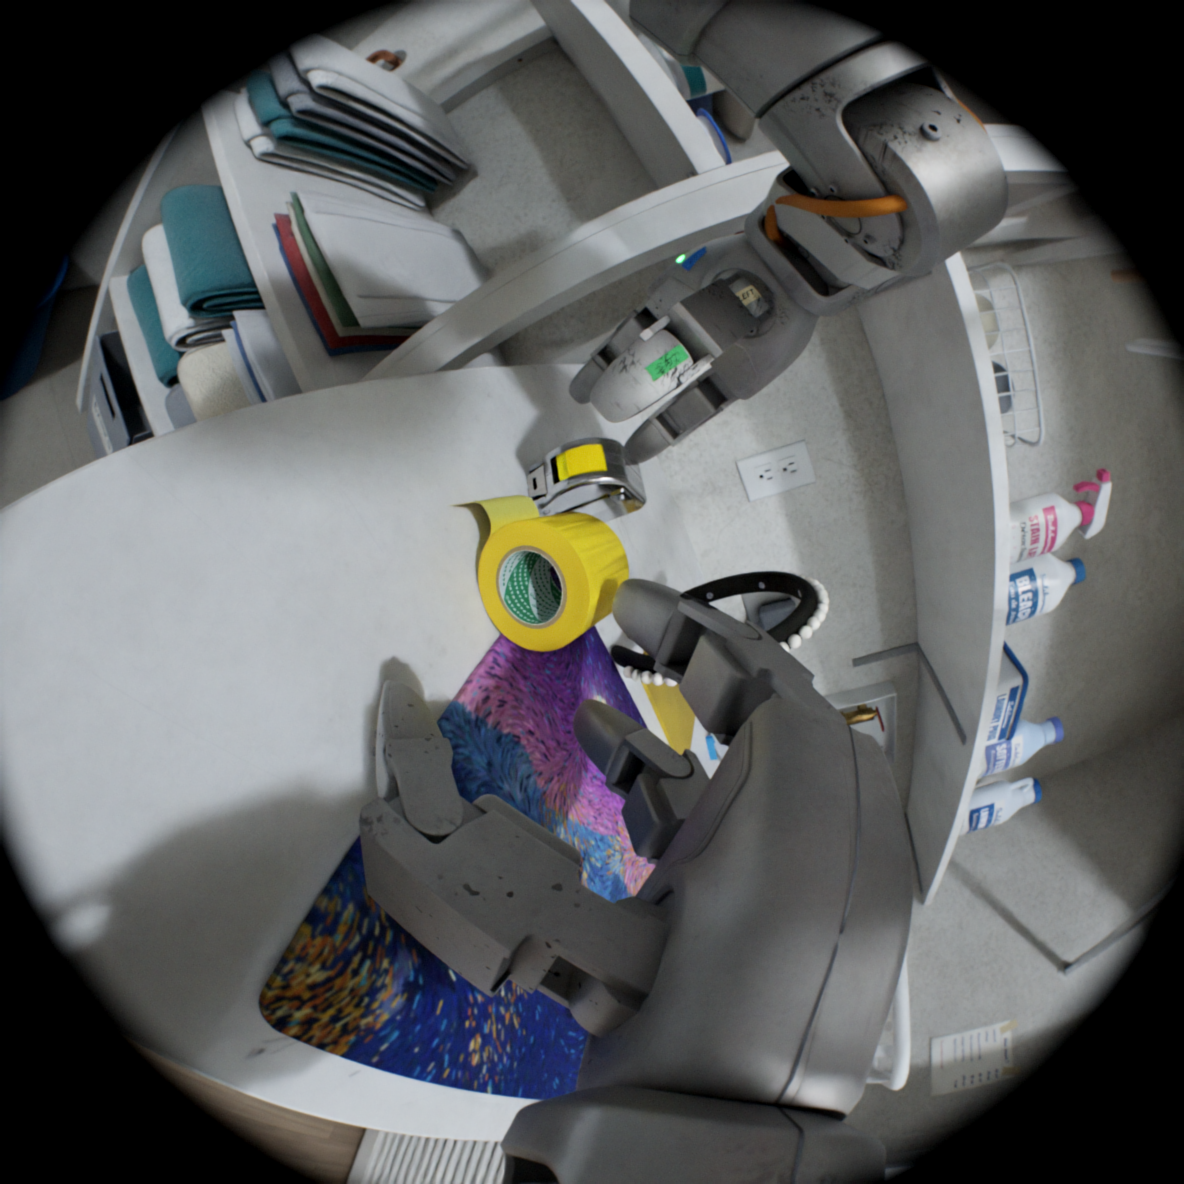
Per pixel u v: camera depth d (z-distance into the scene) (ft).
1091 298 0.853
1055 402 1.257
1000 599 1.110
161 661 0.227
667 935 0.188
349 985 0.257
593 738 0.547
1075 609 1.722
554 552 0.550
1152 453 1.040
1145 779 1.559
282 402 0.369
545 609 0.656
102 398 1.162
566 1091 0.399
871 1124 1.051
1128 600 1.508
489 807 0.252
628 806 0.472
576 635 0.571
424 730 0.294
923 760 2.378
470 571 0.624
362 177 1.043
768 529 2.148
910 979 1.868
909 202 0.188
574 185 1.426
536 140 1.299
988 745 1.799
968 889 2.166
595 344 1.768
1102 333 0.917
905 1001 0.974
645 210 0.585
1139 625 1.527
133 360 1.017
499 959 0.167
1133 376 0.917
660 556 1.624
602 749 0.533
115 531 0.200
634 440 0.900
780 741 0.235
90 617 0.174
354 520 0.448
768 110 0.191
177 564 0.252
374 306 0.928
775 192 0.296
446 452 0.630
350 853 0.328
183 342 1.089
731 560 2.296
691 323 0.447
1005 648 1.568
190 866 0.197
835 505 1.978
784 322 0.512
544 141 1.299
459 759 0.491
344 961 0.266
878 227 0.236
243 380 1.230
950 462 1.201
